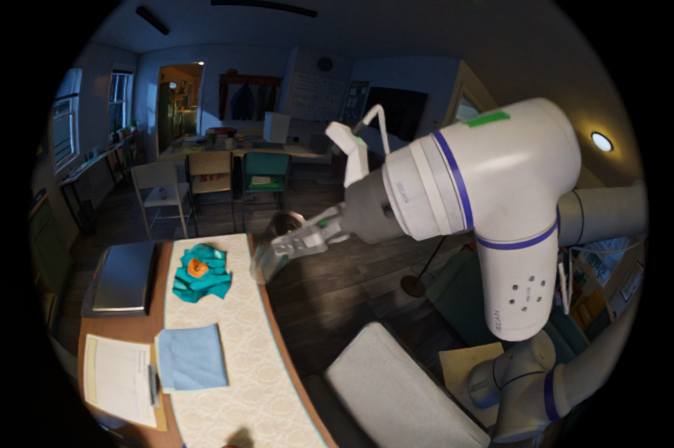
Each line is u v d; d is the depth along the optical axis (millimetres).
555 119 67
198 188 1438
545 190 91
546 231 97
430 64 1789
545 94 881
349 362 399
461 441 145
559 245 172
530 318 115
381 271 1808
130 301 273
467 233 3068
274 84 3185
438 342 1221
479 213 129
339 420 426
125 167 1730
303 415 265
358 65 3002
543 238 99
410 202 149
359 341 376
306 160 4034
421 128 2190
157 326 301
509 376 269
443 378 439
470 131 119
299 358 981
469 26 742
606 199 83
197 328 348
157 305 346
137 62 1243
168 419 133
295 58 2618
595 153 726
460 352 524
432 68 1787
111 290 253
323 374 537
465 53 1248
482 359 491
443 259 2203
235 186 2134
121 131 1529
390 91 2398
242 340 377
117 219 1272
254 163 1467
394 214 170
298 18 1421
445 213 140
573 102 544
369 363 348
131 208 1506
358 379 373
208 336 341
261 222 2004
